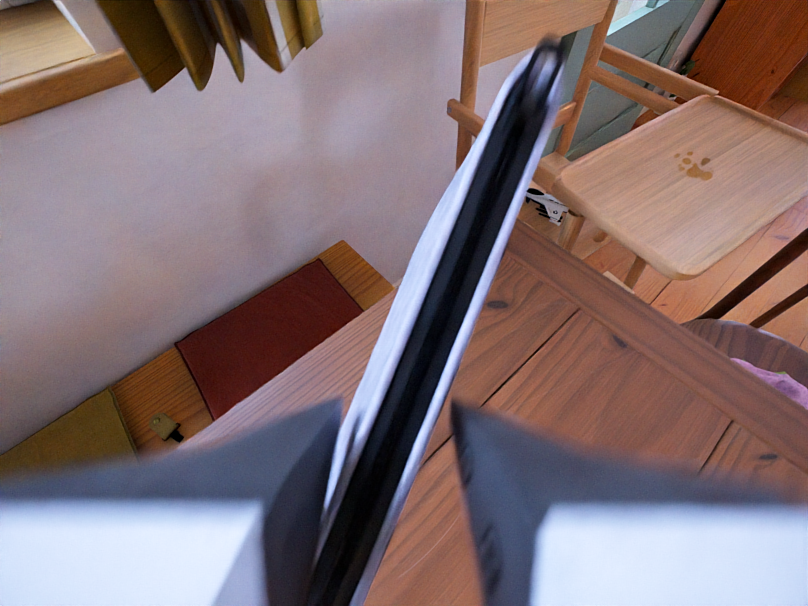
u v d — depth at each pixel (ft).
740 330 2.370
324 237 2.813
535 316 1.380
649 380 1.228
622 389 1.214
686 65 5.651
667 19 4.049
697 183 1.680
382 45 2.067
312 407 0.284
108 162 1.545
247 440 0.202
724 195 1.630
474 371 1.264
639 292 4.295
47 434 2.045
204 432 1.175
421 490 1.064
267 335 2.334
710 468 1.073
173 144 1.669
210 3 1.052
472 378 1.249
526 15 1.872
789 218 4.881
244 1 1.135
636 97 2.271
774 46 5.133
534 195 2.563
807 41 4.885
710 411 1.165
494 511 0.182
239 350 2.281
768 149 1.802
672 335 1.318
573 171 1.749
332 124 2.185
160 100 1.527
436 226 0.332
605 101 4.430
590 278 1.471
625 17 3.576
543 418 1.168
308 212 2.524
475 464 0.224
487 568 0.187
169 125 1.609
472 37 1.786
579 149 4.885
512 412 1.182
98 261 1.783
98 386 2.279
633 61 2.276
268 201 2.234
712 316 2.501
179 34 1.048
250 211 2.193
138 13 1.075
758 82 5.459
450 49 2.434
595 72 2.417
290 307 2.461
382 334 0.382
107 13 0.994
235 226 2.190
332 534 0.247
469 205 0.261
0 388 1.867
